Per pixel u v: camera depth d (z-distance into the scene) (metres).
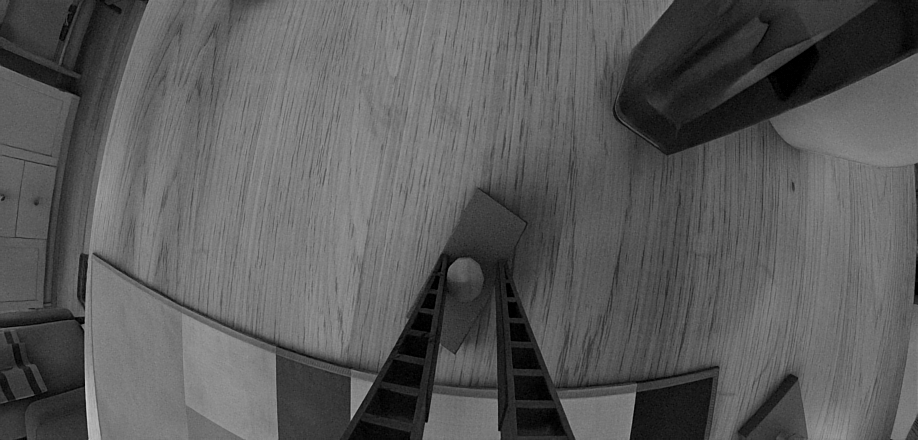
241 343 0.164
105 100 1.315
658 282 0.140
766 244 0.129
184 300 0.179
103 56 1.413
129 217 0.203
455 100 0.179
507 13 0.185
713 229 0.139
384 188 0.174
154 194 0.202
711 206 0.142
